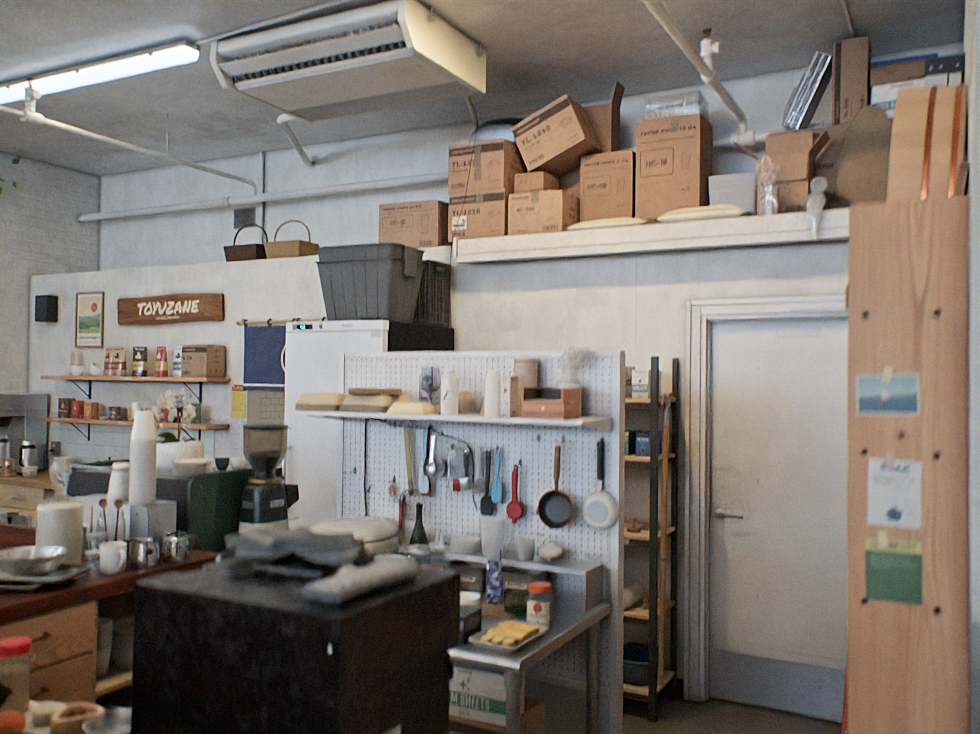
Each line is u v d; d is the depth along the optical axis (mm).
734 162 5241
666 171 4867
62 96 5757
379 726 1411
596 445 3143
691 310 4663
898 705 1890
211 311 6364
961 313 1845
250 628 1402
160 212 7345
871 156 4418
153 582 1535
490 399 3066
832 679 4366
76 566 2762
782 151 4639
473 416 3098
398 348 4820
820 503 4406
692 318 4659
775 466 4514
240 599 1422
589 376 3161
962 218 1848
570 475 3190
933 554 1862
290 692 1359
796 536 4459
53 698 2562
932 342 1870
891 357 1907
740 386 4607
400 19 4116
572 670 3172
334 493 4819
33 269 7456
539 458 3252
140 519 3096
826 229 4182
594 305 4944
